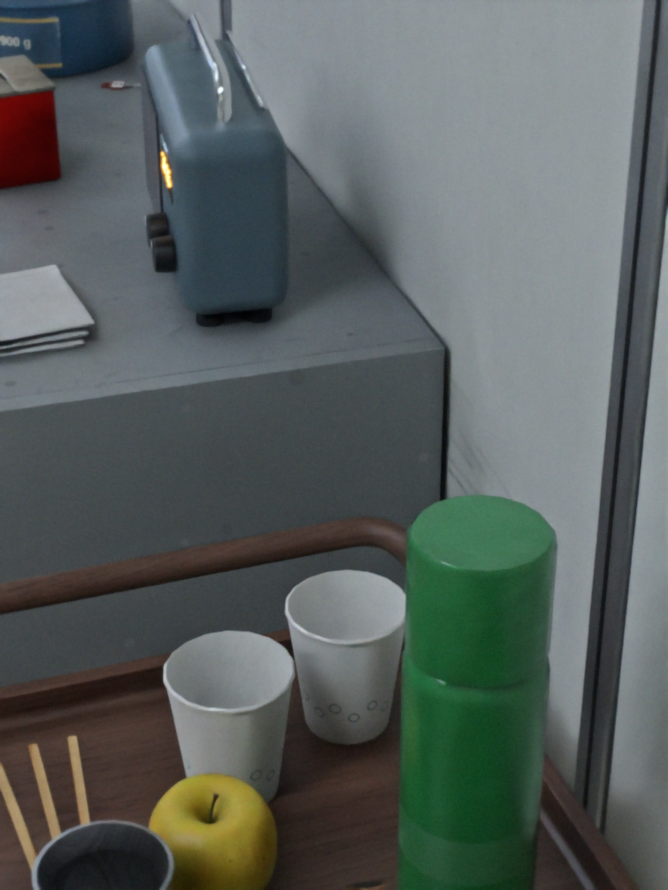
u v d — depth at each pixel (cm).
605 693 109.4
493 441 123.7
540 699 87.3
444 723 86.5
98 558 128.7
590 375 105.2
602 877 99.8
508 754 87.4
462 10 116.8
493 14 111.6
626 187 96.5
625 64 94.3
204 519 129.8
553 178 106.2
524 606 83.1
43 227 148.8
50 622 130.2
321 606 113.9
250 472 129.0
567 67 101.7
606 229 99.8
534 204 109.7
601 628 108.4
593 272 102.5
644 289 95.3
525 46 107.3
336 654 107.5
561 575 114.8
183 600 132.8
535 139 108.0
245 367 126.0
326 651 107.5
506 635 83.5
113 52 187.1
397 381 128.9
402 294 139.2
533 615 83.8
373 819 106.1
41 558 127.2
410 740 89.0
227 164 124.1
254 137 124.3
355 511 133.5
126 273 140.4
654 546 100.0
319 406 127.9
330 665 108.2
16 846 104.2
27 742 112.5
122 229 148.4
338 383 127.5
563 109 103.2
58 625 130.6
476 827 89.4
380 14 133.9
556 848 103.8
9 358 127.4
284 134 168.1
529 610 83.4
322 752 111.6
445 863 91.0
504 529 84.9
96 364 126.5
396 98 133.2
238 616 135.1
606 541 105.6
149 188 146.3
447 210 125.8
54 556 127.5
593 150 99.9
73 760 110.7
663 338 94.8
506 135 112.5
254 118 126.8
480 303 122.0
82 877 92.5
